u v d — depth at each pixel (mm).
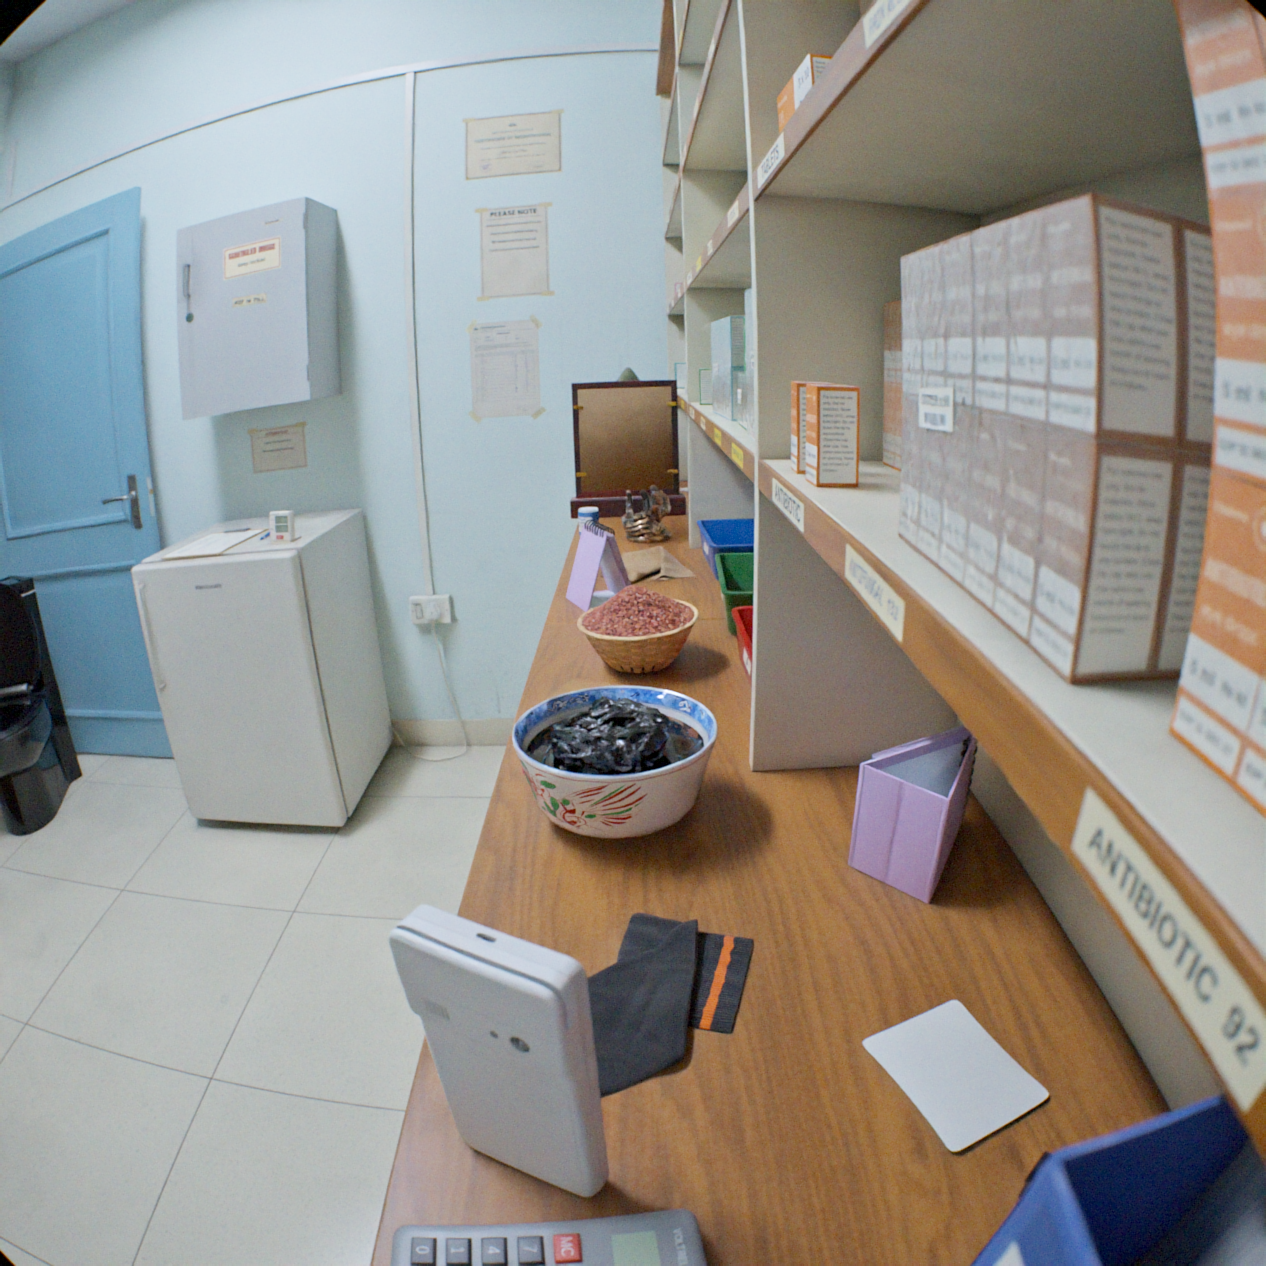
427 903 1882
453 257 2137
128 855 1975
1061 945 467
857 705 707
